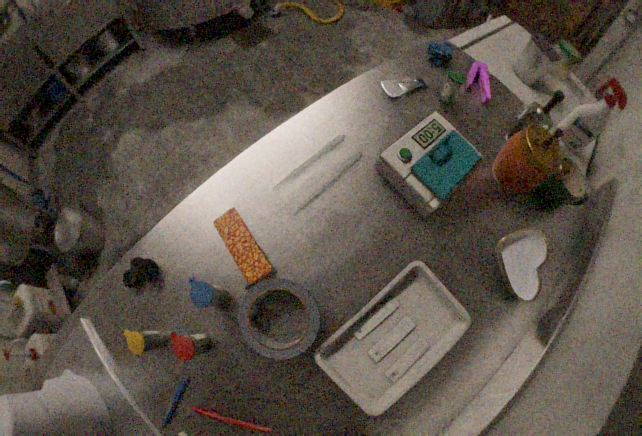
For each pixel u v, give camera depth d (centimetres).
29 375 60.5
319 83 164.0
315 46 176.2
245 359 35.9
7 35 60.2
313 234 42.0
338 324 38.0
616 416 10.1
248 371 35.3
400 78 52.4
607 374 15.6
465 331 35.3
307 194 43.9
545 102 60.4
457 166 39.2
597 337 21.5
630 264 23.0
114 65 179.2
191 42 181.6
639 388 9.6
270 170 45.1
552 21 235.6
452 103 50.9
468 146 40.5
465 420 30.3
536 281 38.2
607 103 37.3
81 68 147.9
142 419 29.7
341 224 42.5
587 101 63.7
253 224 42.2
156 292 38.3
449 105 50.7
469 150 40.2
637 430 6.2
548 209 44.3
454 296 39.3
